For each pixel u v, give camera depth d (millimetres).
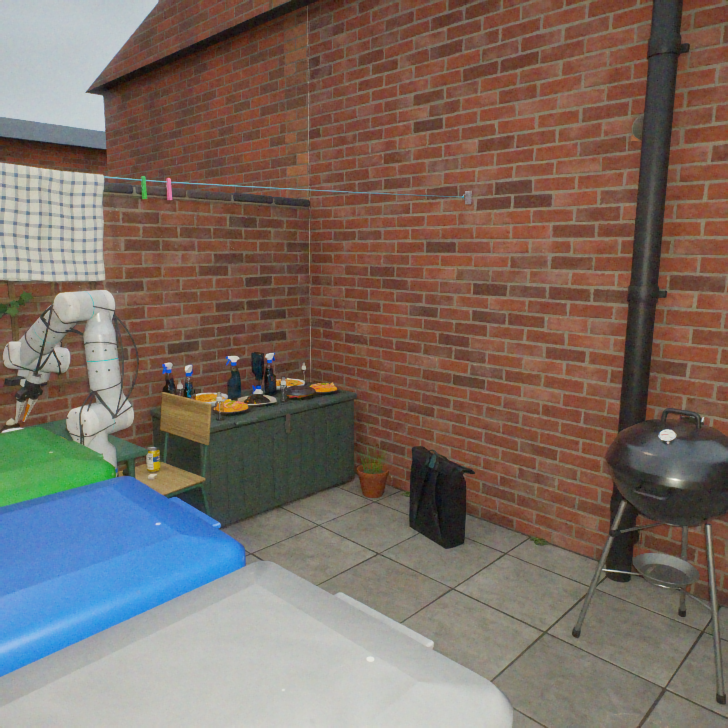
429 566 2936
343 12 3729
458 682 691
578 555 3051
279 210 3992
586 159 2793
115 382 2094
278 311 4092
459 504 3095
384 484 3757
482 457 3411
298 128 4143
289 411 3525
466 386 3425
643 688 2116
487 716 654
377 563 2961
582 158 2806
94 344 2047
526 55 2935
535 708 2021
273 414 3442
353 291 3964
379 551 3083
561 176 2890
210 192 3595
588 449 2961
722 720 1972
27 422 3040
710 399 2554
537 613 2559
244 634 765
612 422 2860
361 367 4003
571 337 2953
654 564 2356
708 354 2535
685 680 2156
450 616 2534
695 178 2488
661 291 2606
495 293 3220
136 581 909
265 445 3439
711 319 2511
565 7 2777
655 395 2708
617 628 2456
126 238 3286
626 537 2760
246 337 3932
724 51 2363
